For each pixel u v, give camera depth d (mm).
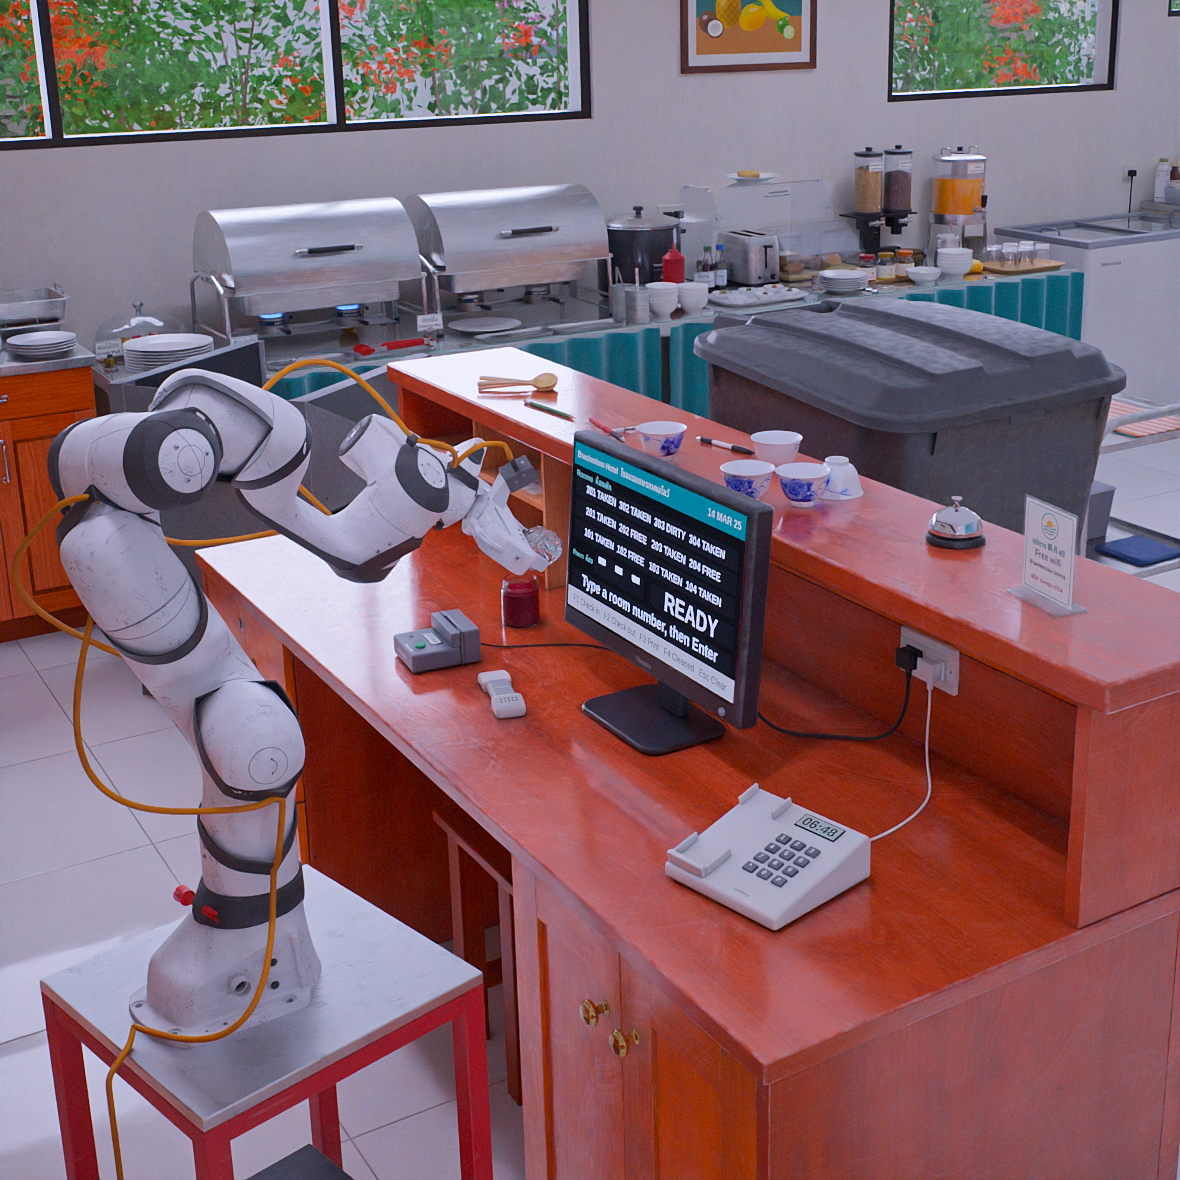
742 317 3425
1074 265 6871
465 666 2749
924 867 2099
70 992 1956
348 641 2862
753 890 1997
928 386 2919
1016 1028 1937
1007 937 1941
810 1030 1771
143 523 1769
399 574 3194
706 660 2342
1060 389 3064
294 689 3012
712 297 6059
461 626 2756
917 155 6995
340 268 5164
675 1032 1905
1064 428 3119
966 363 3005
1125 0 7429
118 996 1947
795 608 2676
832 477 2517
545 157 6058
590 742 2463
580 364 5489
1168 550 4097
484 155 5926
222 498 4201
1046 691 2201
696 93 6339
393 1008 1917
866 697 2550
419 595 3080
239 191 5482
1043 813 2234
